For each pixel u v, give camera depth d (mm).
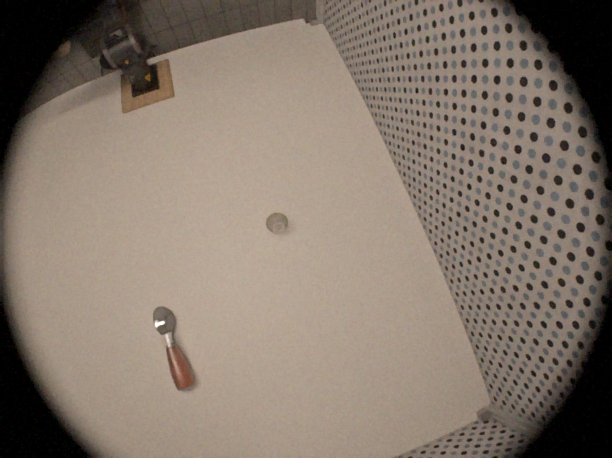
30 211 613
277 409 507
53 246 589
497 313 430
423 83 441
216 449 485
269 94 697
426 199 555
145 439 485
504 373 444
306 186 629
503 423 439
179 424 496
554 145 256
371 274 576
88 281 569
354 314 555
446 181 471
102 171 640
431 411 504
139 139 663
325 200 620
